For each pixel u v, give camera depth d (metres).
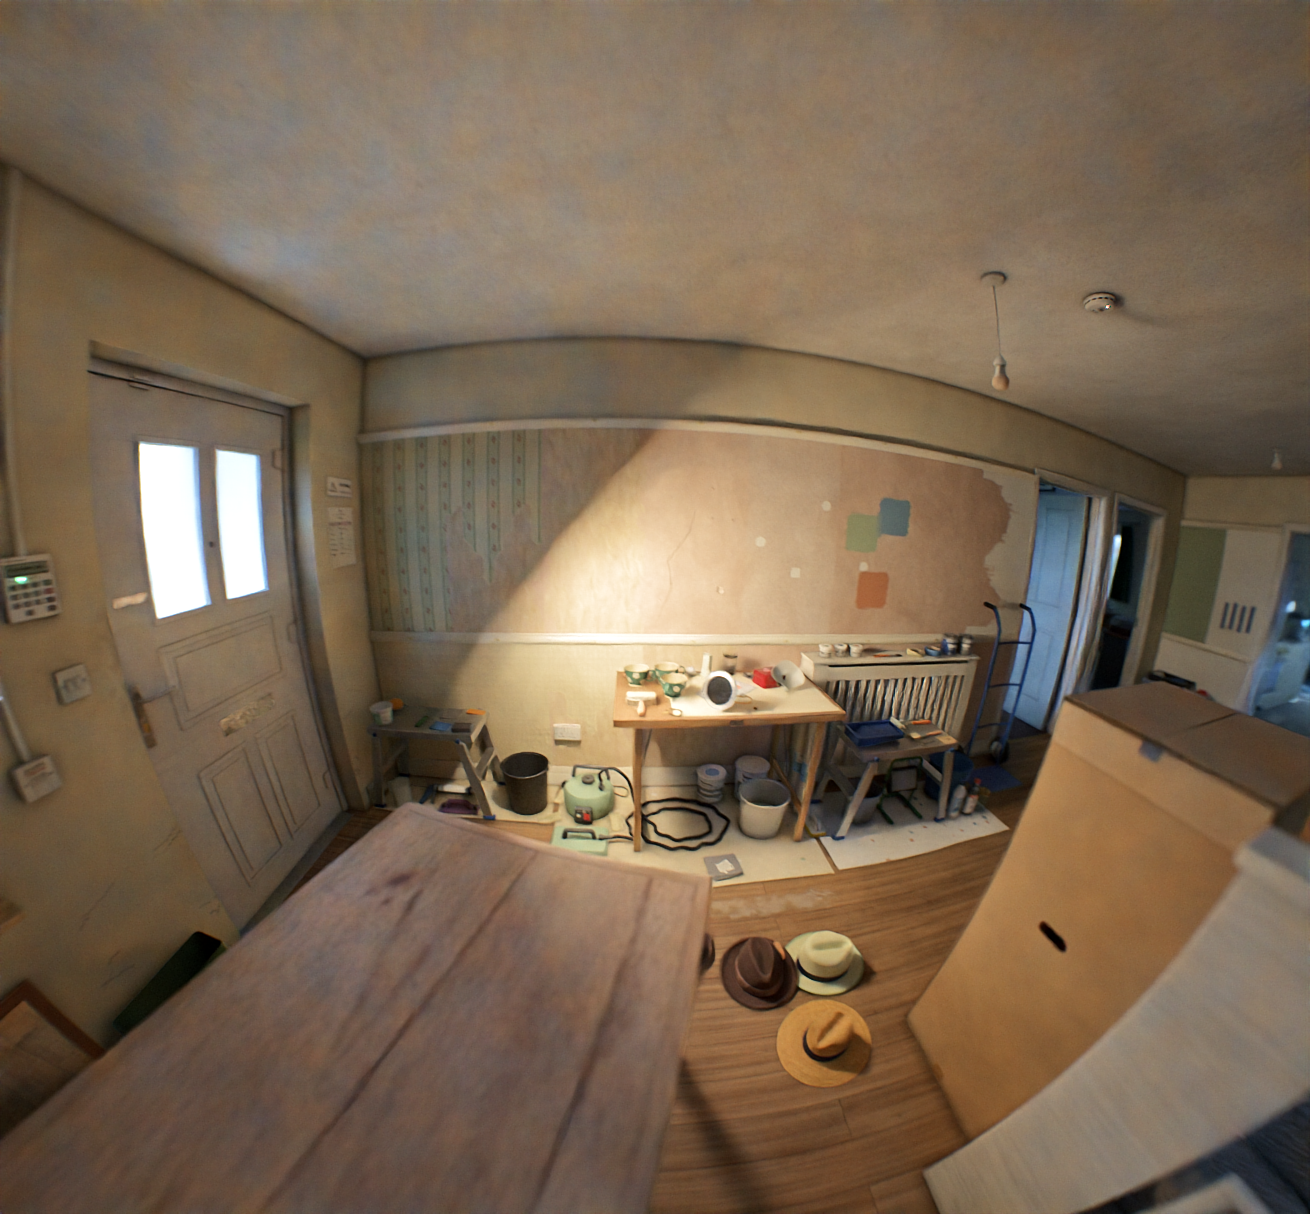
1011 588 2.254
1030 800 0.717
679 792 2.337
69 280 0.378
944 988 0.826
